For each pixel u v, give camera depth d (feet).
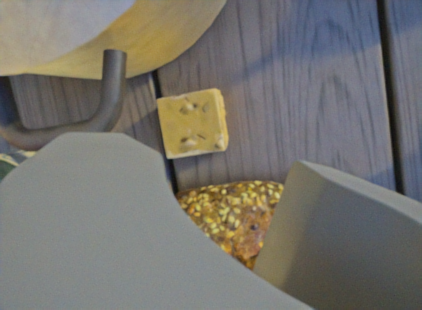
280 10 0.707
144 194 0.164
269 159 0.756
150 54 0.626
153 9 0.470
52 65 0.493
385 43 0.701
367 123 0.706
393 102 0.703
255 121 0.749
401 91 0.687
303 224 0.306
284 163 0.751
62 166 0.186
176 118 0.715
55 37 0.408
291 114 0.733
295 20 0.704
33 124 0.857
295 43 0.710
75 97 0.825
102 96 0.473
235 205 0.686
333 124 0.719
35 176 0.165
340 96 0.709
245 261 0.670
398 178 0.740
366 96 0.699
